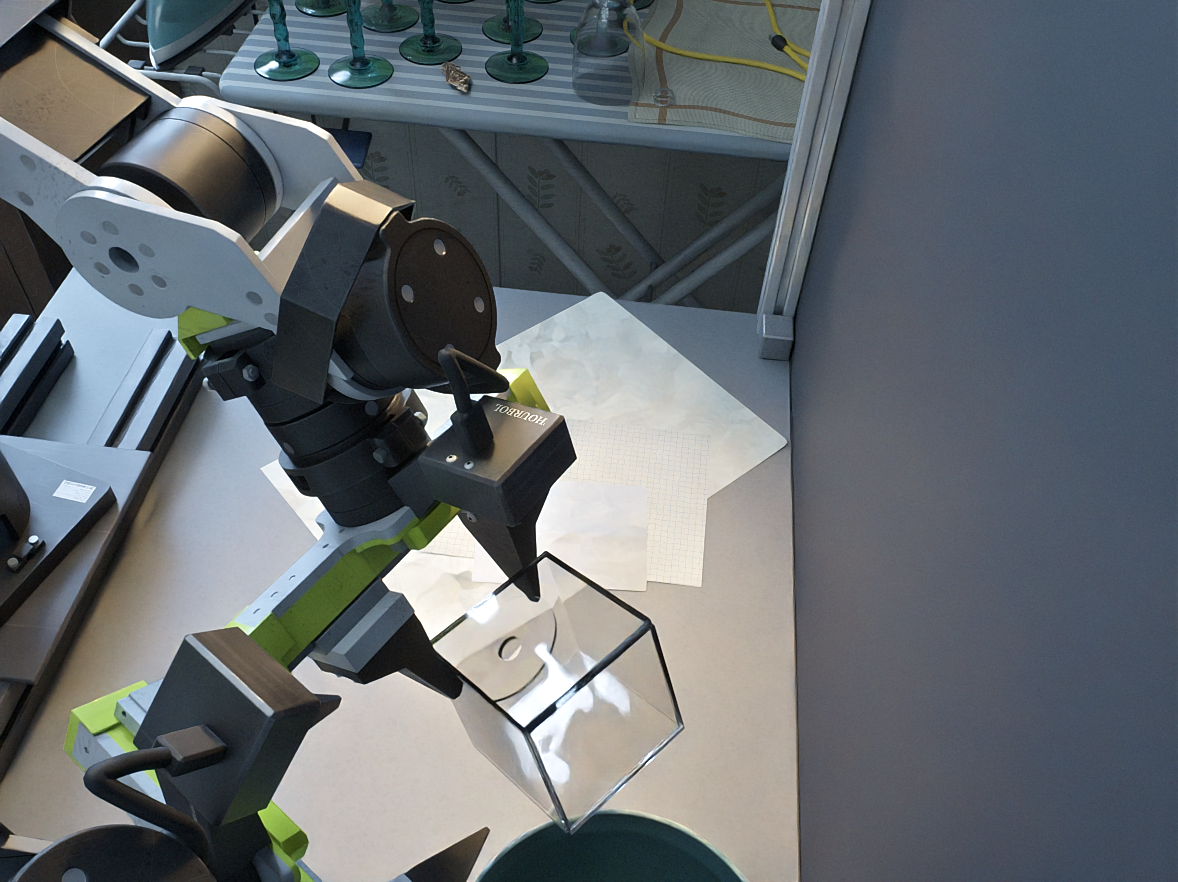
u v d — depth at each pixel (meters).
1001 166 0.395
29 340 0.844
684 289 1.373
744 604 0.750
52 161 0.366
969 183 0.434
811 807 0.616
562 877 0.568
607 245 1.713
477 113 1.070
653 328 0.940
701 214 1.646
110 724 0.412
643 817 0.538
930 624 0.421
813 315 0.816
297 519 0.786
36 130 0.372
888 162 0.599
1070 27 0.340
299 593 0.437
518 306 0.953
